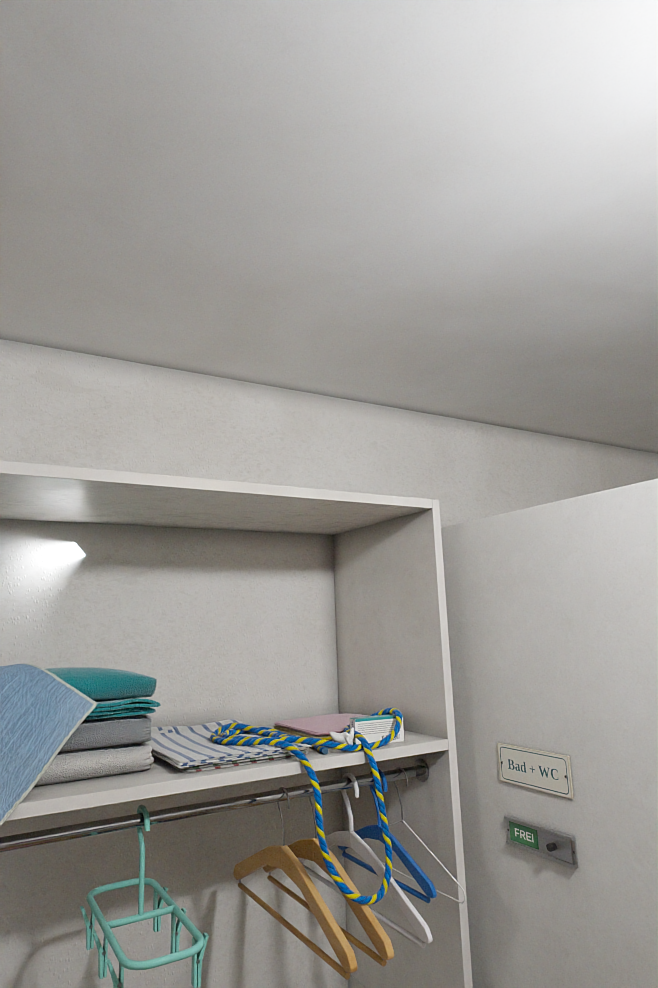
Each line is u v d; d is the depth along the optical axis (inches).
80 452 50.66
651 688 35.44
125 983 45.21
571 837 38.91
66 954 43.77
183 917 35.33
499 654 45.39
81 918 44.62
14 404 48.87
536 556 43.15
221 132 29.52
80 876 45.08
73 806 32.52
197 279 41.83
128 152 30.57
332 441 63.04
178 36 24.69
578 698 39.47
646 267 42.14
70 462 50.13
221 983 48.38
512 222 36.91
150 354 52.90
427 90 27.57
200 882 49.01
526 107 28.65
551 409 70.09
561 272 42.41
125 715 37.34
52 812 32.00
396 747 42.73
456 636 49.38
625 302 46.74
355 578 56.88
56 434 50.00
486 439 73.96
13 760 32.69
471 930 45.77
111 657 48.89
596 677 38.49
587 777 38.52
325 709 57.10
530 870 41.66
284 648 56.23
